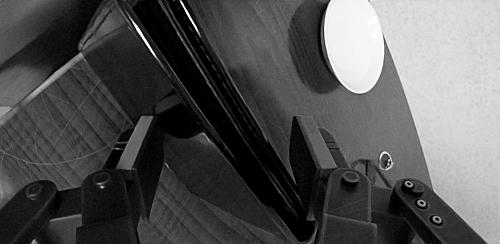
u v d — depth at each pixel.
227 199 0.129
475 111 0.315
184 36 0.090
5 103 0.401
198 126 0.090
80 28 0.302
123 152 0.093
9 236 0.058
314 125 0.113
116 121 0.157
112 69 0.114
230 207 0.137
